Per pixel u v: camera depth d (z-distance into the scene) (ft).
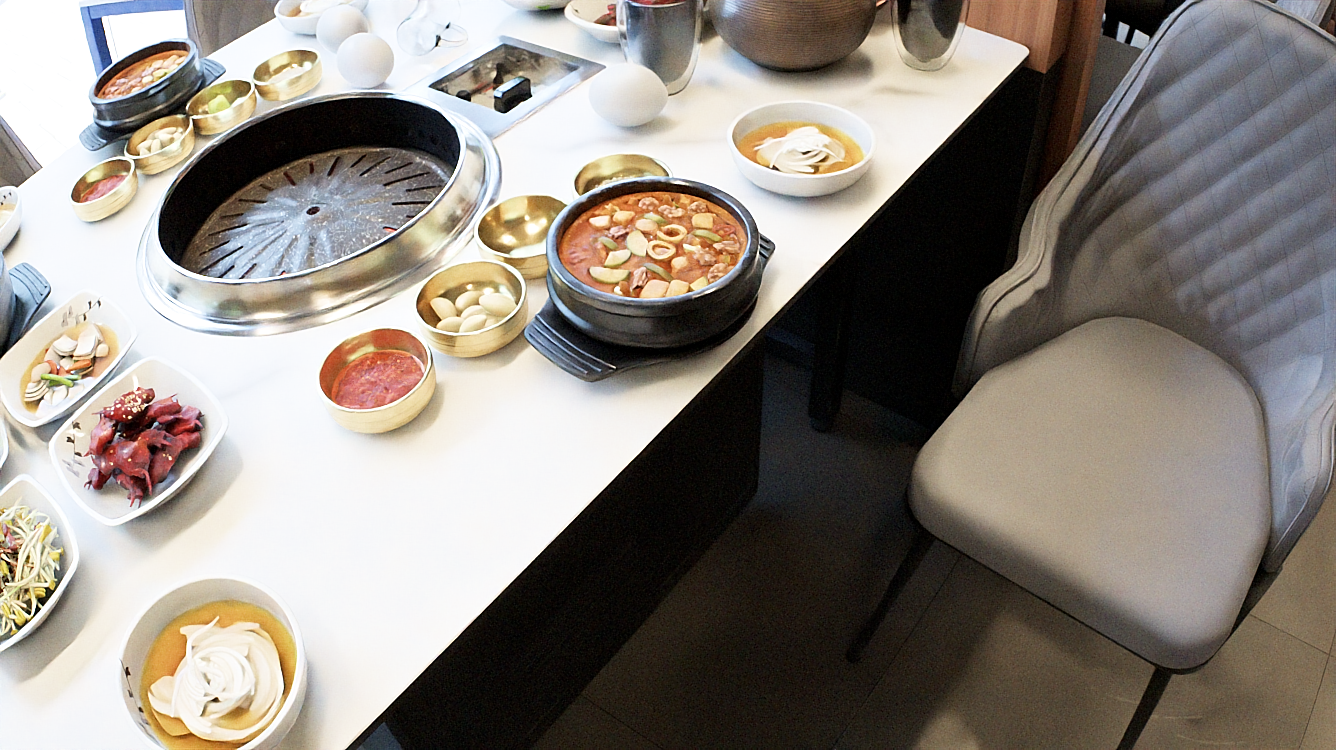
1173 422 3.380
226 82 3.402
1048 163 4.208
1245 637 4.315
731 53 3.544
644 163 2.876
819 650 4.450
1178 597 2.857
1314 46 2.862
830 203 2.863
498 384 2.371
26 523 1.917
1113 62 5.390
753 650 4.461
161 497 1.984
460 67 3.519
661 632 4.540
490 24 3.800
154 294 2.640
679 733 4.169
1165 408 3.430
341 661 1.836
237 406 2.333
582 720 4.218
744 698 4.287
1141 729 3.397
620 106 3.048
